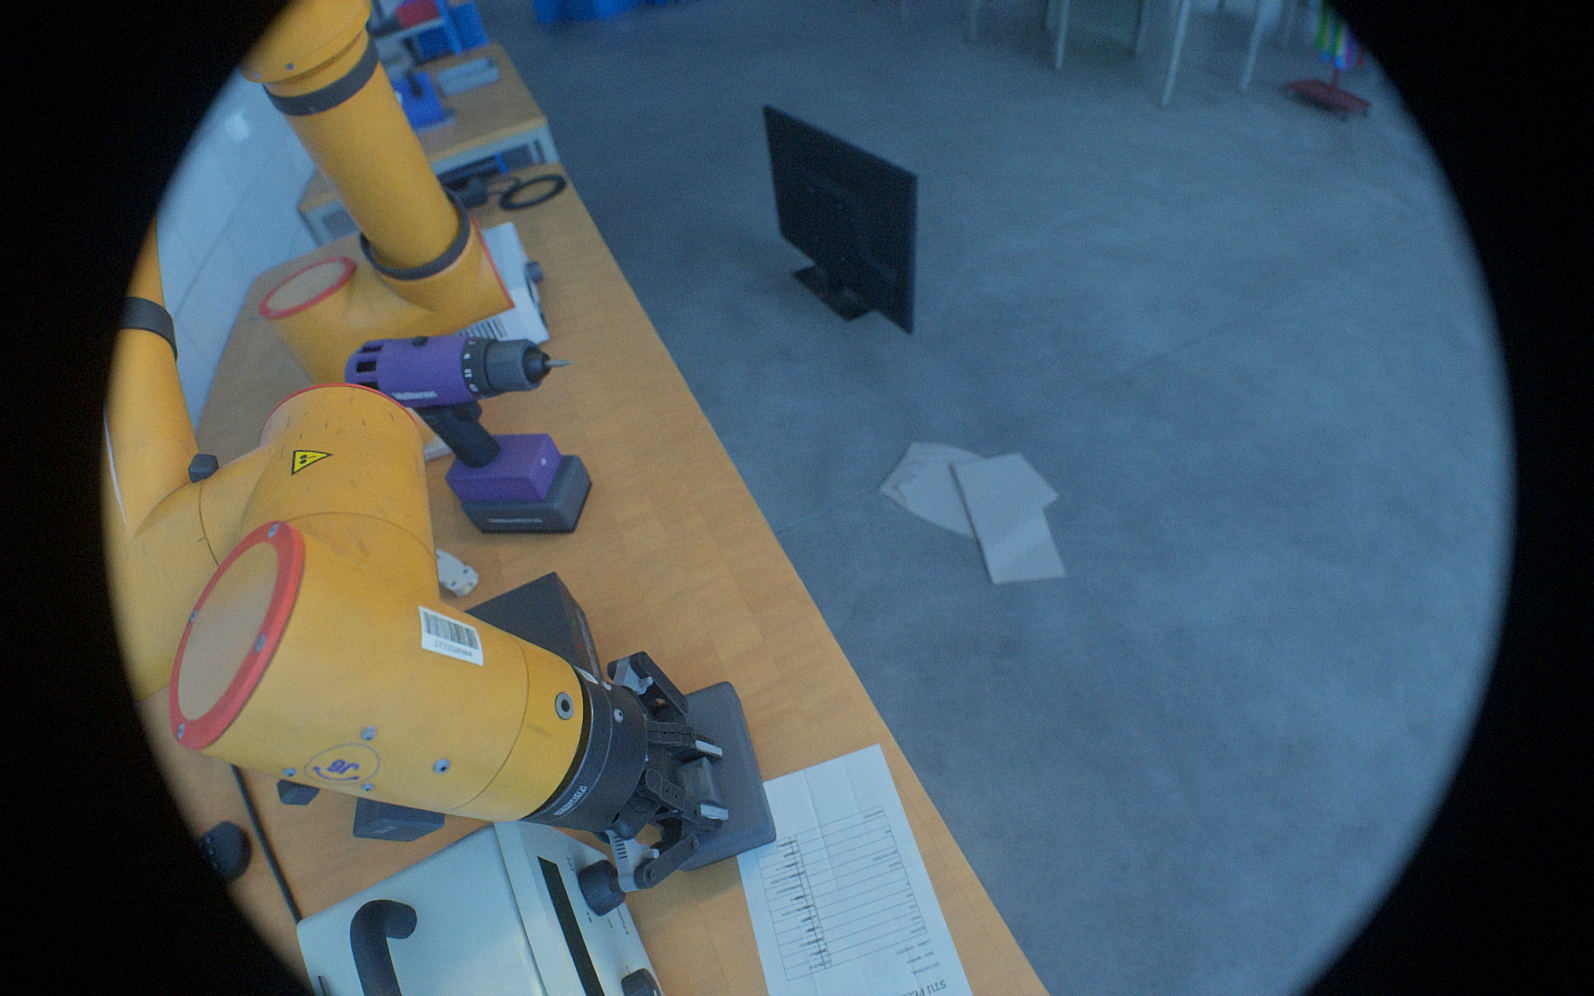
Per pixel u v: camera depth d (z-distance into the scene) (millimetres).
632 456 709
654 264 2791
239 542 215
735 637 546
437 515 678
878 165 1865
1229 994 928
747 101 4273
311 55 350
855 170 1987
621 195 3363
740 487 662
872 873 414
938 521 1687
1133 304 2263
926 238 2710
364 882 427
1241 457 1735
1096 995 972
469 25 5675
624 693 316
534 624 486
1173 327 2155
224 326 1056
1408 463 1651
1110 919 1052
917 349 2197
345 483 230
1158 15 5469
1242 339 2082
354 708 177
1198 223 2636
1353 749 1174
